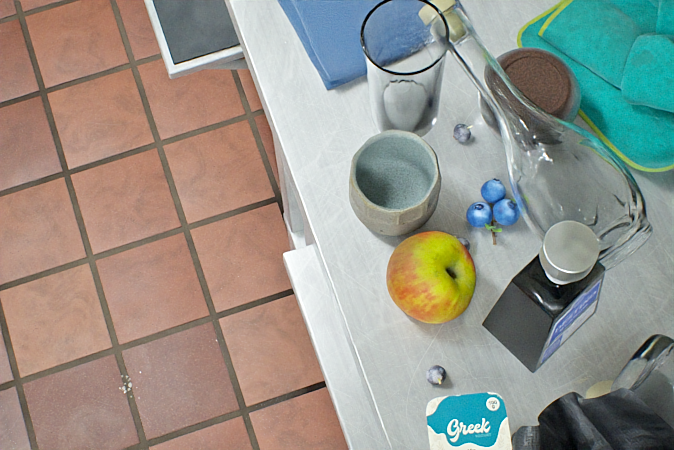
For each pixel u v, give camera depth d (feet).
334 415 6.368
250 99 7.037
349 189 3.440
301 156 3.663
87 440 6.344
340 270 3.531
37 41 7.199
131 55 7.161
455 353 3.436
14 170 6.903
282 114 3.714
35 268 6.690
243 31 3.820
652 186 3.608
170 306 6.597
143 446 6.334
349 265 3.536
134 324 6.565
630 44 3.727
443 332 3.459
